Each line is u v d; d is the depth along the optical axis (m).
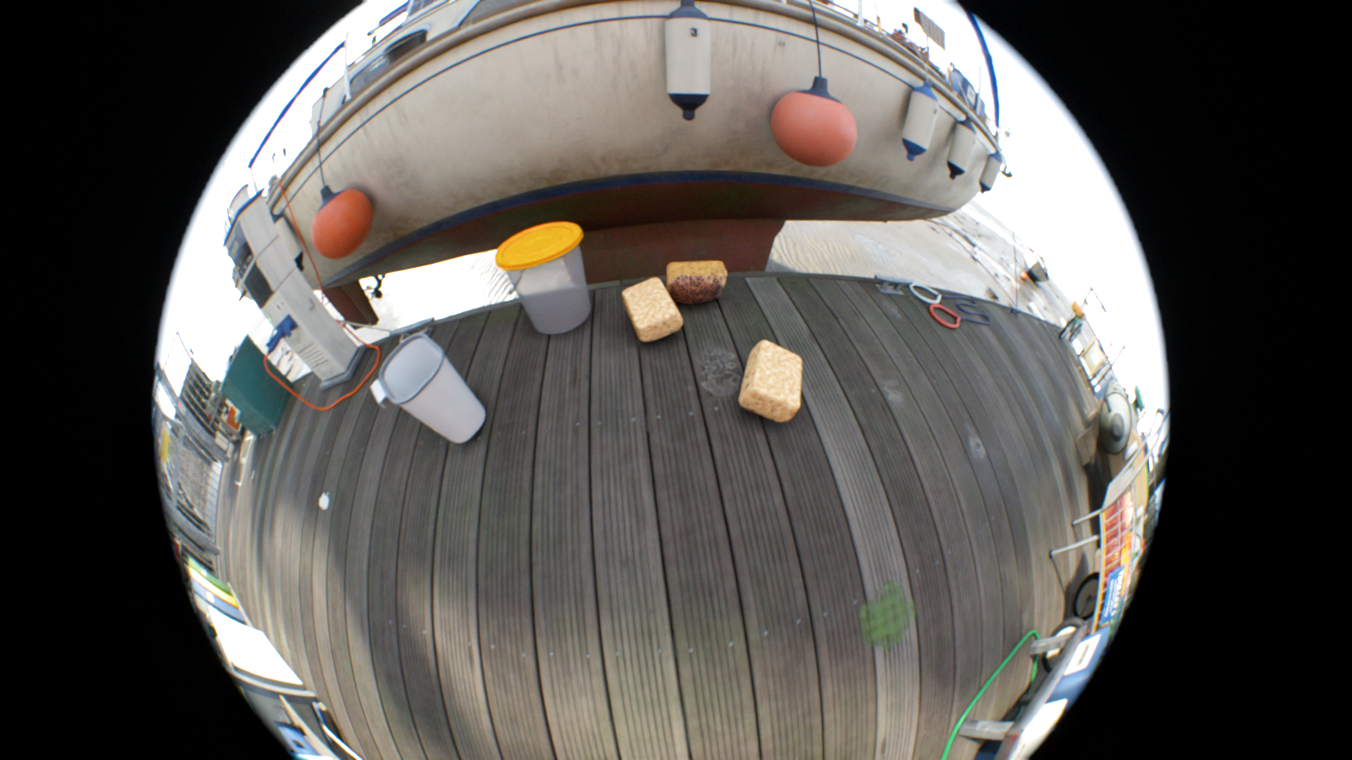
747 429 0.716
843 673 0.386
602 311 0.972
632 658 0.450
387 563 0.517
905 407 0.731
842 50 0.349
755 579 0.529
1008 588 0.356
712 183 1.191
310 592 0.385
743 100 0.678
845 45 0.319
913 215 1.775
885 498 0.594
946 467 0.618
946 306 1.045
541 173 0.948
